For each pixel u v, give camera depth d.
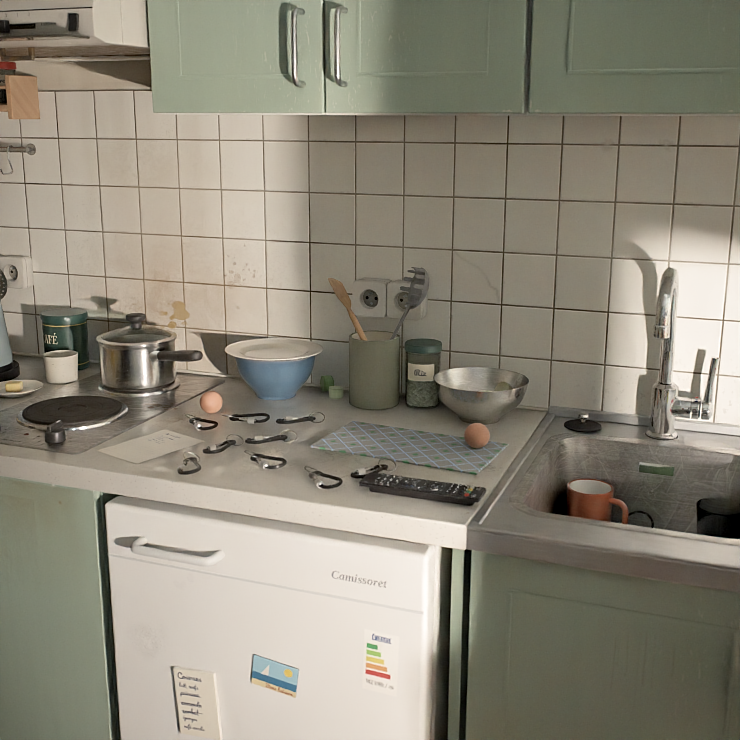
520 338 1.883
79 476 1.588
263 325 2.078
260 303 2.068
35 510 1.665
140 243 2.141
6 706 1.800
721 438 1.753
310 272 2.010
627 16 1.387
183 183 2.069
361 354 1.872
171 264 2.125
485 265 1.875
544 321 1.859
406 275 1.937
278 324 2.065
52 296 2.259
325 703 1.518
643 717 1.353
